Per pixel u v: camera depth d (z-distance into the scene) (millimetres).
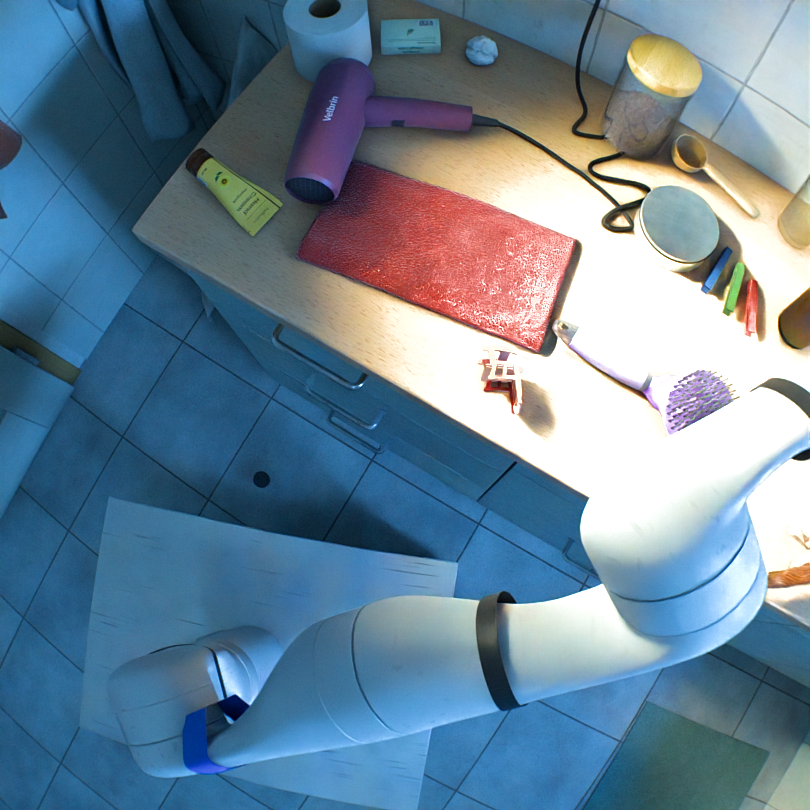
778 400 306
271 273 738
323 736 371
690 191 716
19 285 1254
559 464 674
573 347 683
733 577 285
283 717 376
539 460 676
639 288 721
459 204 741
